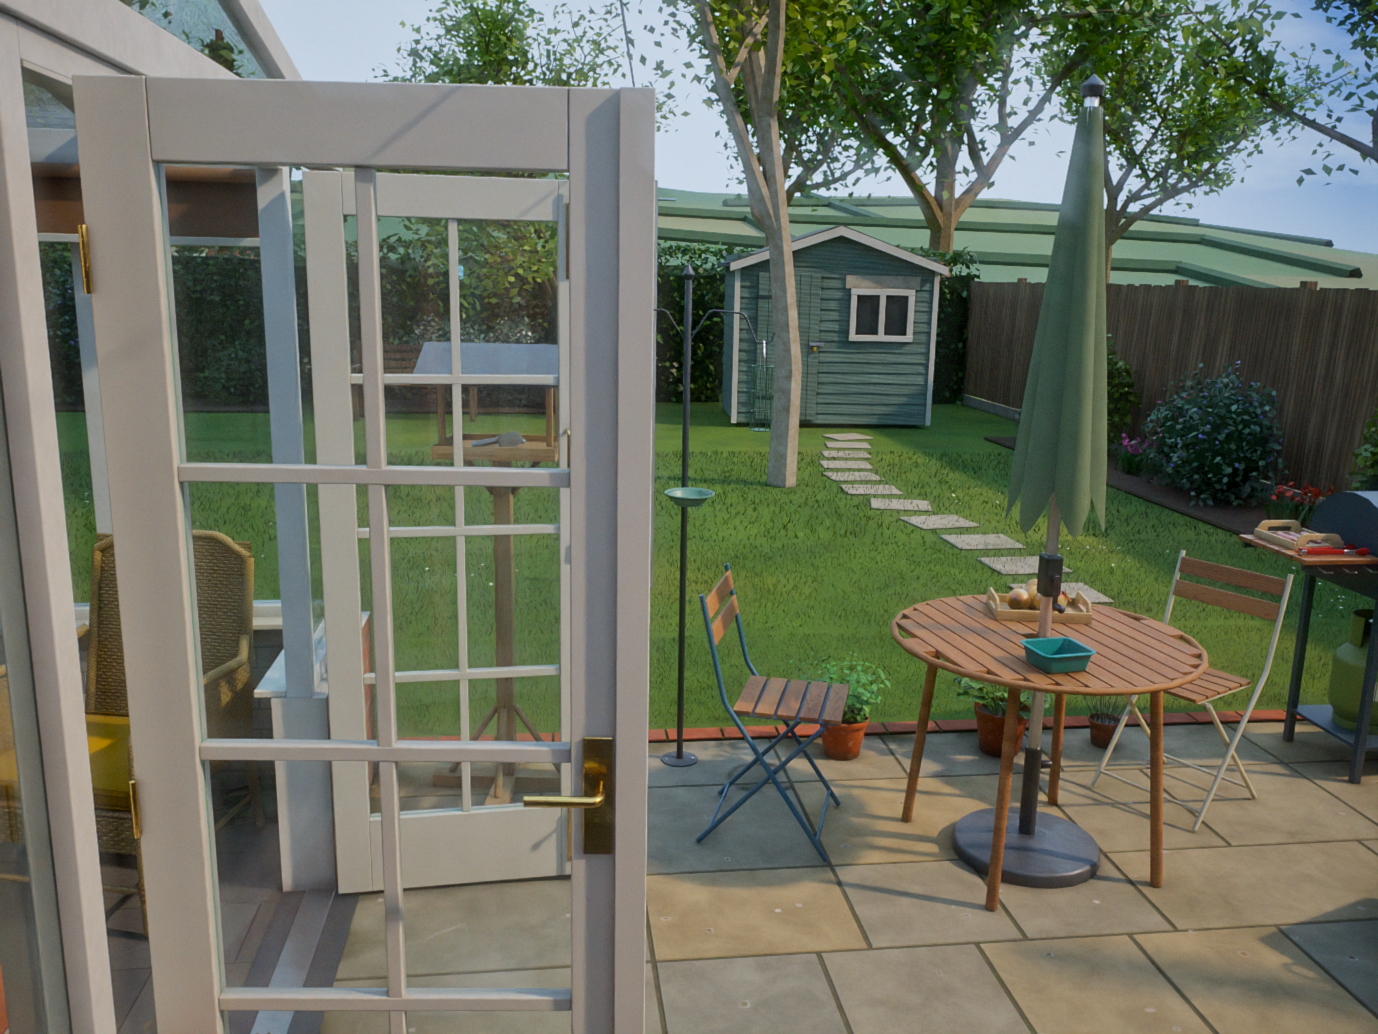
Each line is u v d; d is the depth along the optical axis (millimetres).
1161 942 3171
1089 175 3173
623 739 1682
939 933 3192
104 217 1518
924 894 3393
